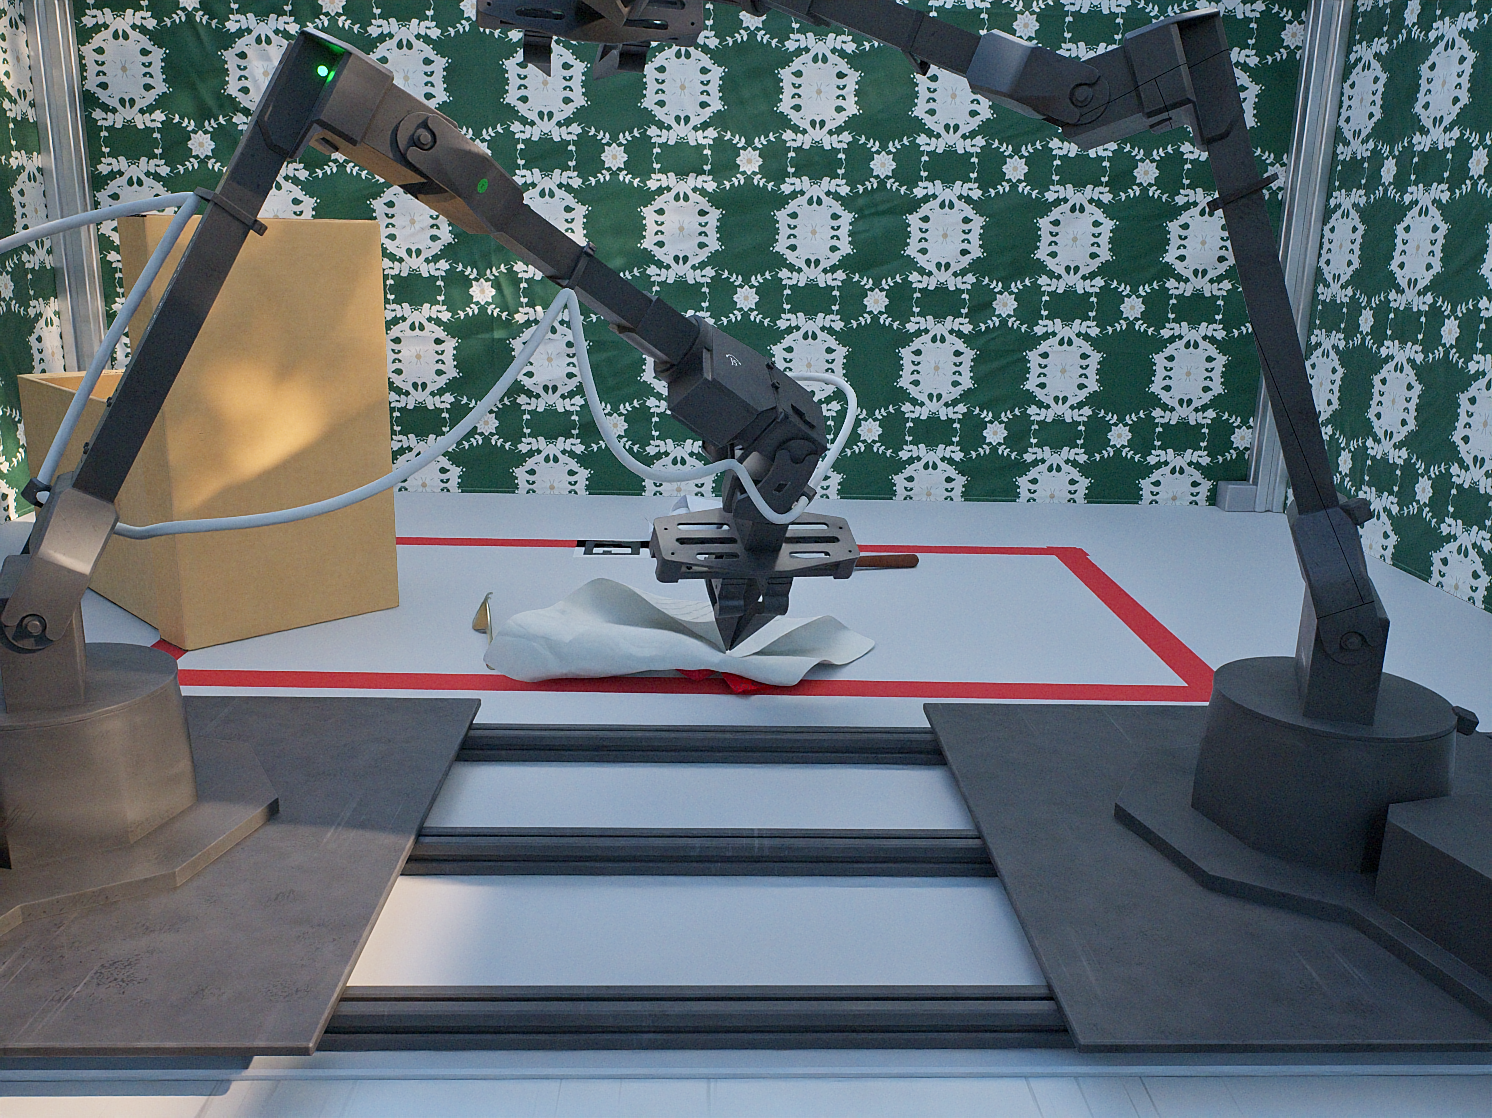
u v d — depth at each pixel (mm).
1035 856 657
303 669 978
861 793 786
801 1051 535
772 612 905
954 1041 537
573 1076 520
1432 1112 512
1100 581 1296
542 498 1626
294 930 569
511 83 1520
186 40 1493
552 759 818
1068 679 1002
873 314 1610
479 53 1510
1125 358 1638
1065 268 1604
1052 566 1352
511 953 602
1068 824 694
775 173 1560
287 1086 509
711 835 685
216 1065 516
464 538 1404
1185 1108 511
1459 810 601
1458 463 1276
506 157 1542
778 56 1525
